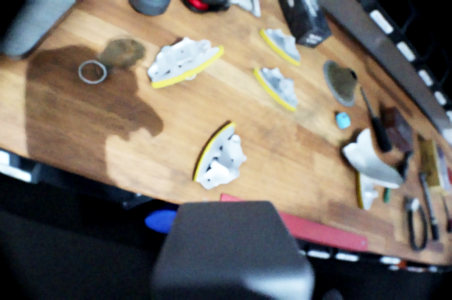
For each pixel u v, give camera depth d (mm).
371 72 710
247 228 55
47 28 219
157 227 729
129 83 285
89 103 254
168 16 345
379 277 1820
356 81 531
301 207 381
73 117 241
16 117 210
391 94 759
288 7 503
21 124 211
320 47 567
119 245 937
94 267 863
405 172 596
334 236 401
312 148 437
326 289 1460
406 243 551
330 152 464
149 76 302
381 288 1801
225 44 391
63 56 250
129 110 276
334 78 532
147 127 282
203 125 325
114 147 256
